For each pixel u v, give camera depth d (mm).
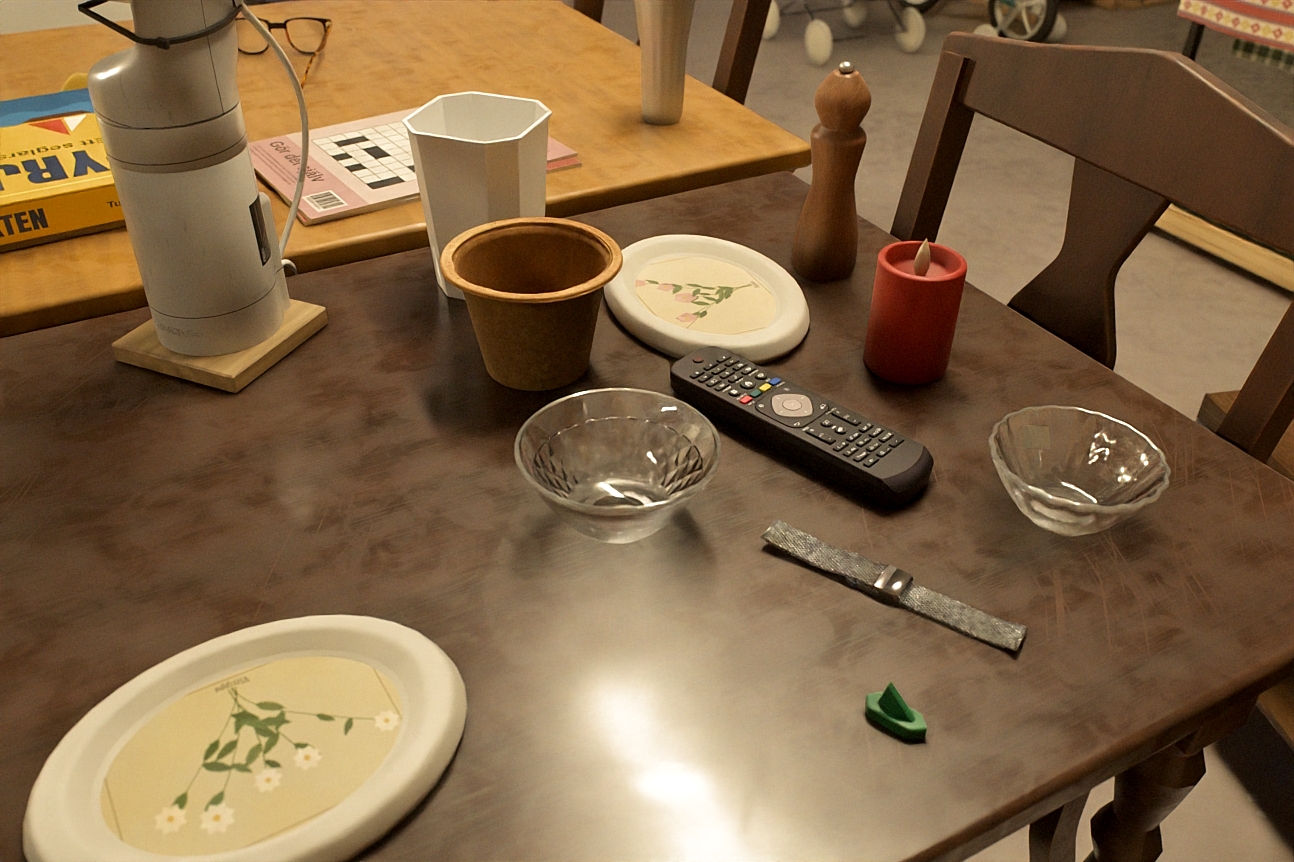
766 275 941
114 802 516
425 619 628
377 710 563
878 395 822
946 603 642
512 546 679
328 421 782
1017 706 585
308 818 511
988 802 536
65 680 587
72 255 956
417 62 1396
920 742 564
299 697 569
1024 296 976
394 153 1133
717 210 1079
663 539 687
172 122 719
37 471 730
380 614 630
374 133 1177
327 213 1015
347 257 998
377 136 1170
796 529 687
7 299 892
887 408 808
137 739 545
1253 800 1432
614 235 1030
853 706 583
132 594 639
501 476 735
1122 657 614
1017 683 598
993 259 2667
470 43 1464
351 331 882
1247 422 796
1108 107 874
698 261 970
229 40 738
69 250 963
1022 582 662
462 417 789
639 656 608
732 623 630
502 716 573
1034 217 2866
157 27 679
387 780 517
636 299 907
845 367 852
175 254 770
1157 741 580
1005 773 550
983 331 901
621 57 1428
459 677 580
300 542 678
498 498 716
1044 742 566
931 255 828
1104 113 878
